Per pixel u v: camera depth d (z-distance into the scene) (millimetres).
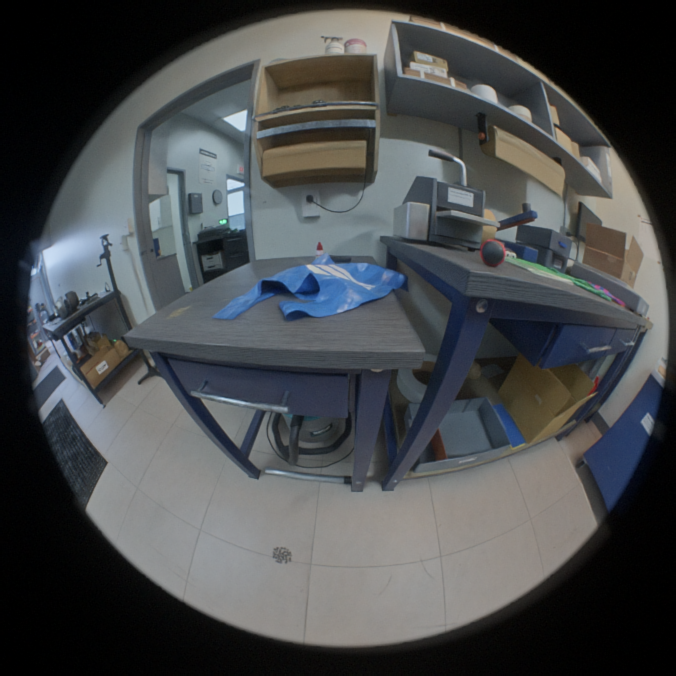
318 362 228
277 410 269
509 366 1017
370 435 366
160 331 248
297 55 276
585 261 395
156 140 523
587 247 373
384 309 317
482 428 665
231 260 2129
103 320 1129
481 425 680
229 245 2029
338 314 299
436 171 646
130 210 635
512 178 584
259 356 228
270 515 508
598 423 508
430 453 607
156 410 841
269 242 848
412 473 547
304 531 467
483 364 1060
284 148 504
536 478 485
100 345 897
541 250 507
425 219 380
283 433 890
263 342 229
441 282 304
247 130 528
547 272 257
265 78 285
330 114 424
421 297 971
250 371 286
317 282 368
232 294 400
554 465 492
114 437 525
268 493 597
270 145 549
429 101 351
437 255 245
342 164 534
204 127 1289
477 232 372
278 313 303
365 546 418
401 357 221
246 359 232
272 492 604
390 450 656
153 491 403
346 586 263
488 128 354
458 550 333
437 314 1016
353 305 314
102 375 701
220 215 2434
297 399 314
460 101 295
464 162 598
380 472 716
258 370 286
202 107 889
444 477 653
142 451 559
